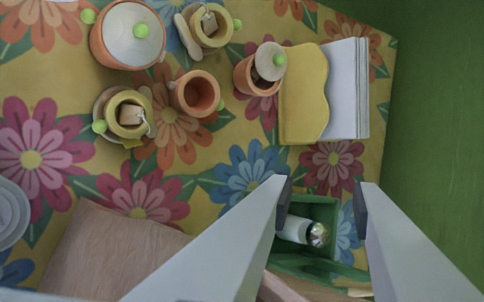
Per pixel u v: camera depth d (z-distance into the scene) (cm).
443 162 79.9
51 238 50.9
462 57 80.4
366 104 57.9
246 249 8.8
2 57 48.2
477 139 75.5
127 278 33.8
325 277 64.4
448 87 81.7
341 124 58.7
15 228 42.2
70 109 51.8
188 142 59.3
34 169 49.9
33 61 49.8
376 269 9.7
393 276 7.9
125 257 35.1
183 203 59.1
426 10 88.6
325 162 71.4
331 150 72.0
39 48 50.1
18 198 42.3
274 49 59.1
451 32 83.2
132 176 55.6
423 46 87.7
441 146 80.7
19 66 49.1
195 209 60.0
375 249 10.1
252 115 64.4
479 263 71.7
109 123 50.4
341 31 72.9
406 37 91.5
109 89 52.9
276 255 64.3
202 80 56.6
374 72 76.8
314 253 66.8
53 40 50.8
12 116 48.8
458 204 76.2
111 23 46.4
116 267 36.2
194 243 8.9
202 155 60.4
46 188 50.6
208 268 7.8
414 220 82.6
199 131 60.1
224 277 7.5
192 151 59.6
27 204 42.4
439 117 82.1
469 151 76.3
